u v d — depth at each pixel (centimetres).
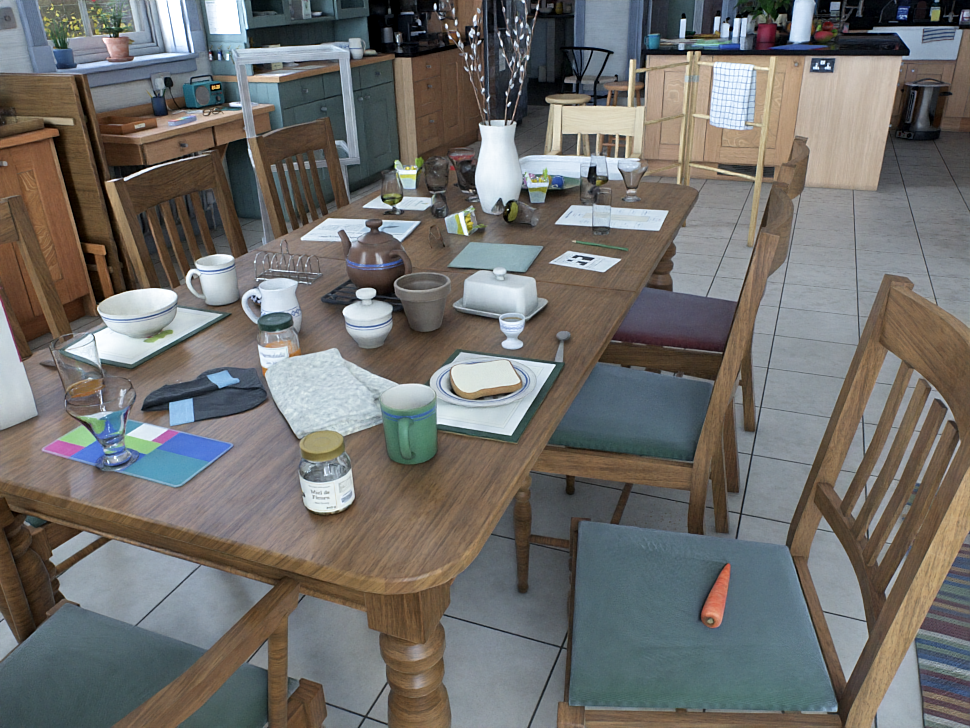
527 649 184.4
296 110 500.8
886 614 104.4
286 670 110.3
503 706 170.2
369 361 149.9
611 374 205.2
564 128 331.3
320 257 208.0
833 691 116.0
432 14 688.6
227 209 238.0
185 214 226.7
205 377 143.3
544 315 167.6
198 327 166.0
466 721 167.0
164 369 149.4
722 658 119.8
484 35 717.1
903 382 117.4
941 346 109.5
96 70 411.8
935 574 98.2
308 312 173.1
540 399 133.4
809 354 319.9
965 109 712.3
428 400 119.7
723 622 126.2
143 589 206.7
